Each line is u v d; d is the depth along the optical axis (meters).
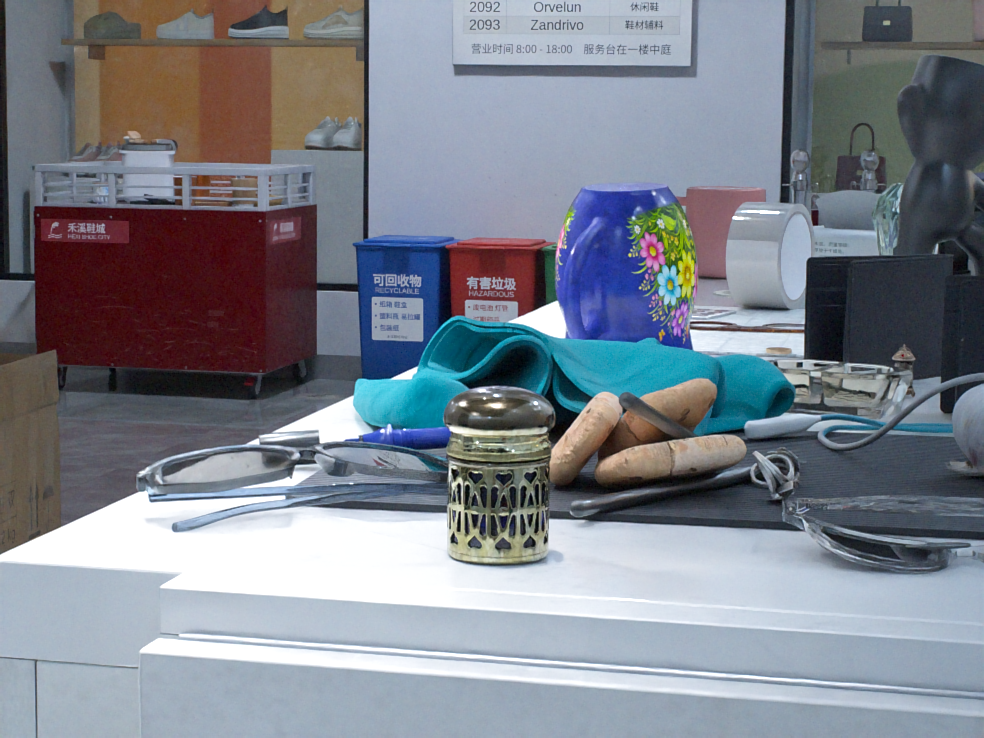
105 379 8.078
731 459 0.926
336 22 8.516
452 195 7.951
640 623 0.721
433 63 7.908
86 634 0.798
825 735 0.689
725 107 7.670
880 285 1.338
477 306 7.578
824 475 0.987
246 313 7.506
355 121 8.470
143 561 0.800
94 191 7.843
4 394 4.161
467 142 7.913
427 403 1.066
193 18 8.667
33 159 8.743
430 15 7.888
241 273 7.492
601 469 0.926
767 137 7.647
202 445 6.539
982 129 1.728
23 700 0.807
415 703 0.722
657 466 0.913
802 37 8.262
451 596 0.751
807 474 0.989
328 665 0.729
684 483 0.927
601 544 0.841
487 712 0.716
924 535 0.863
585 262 1.398
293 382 8.053
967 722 0.678
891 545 0.829
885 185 7.953
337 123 8.576
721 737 0.698
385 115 7.975
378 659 0.733
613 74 7.752
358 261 7.660
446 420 0.804
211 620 0.759
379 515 0.896
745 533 0.866
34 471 4.322
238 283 7.499
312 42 8.476
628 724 0.705
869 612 0.732
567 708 0.709
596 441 0.932
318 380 8.120
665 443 0.919
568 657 0.729
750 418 1.132
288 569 0.789
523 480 0.796
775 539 0.855
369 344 7.699
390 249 7.622
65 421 6.999
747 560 0.814
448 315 7.780
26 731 0.809
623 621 0.723
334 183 8.284
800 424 1.098
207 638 0.755
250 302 7.497
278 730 0.735
